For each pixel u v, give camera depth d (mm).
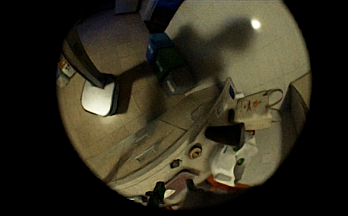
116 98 580
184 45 875
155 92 1016
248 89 553
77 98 266
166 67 763
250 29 342
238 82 610
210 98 528
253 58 430
